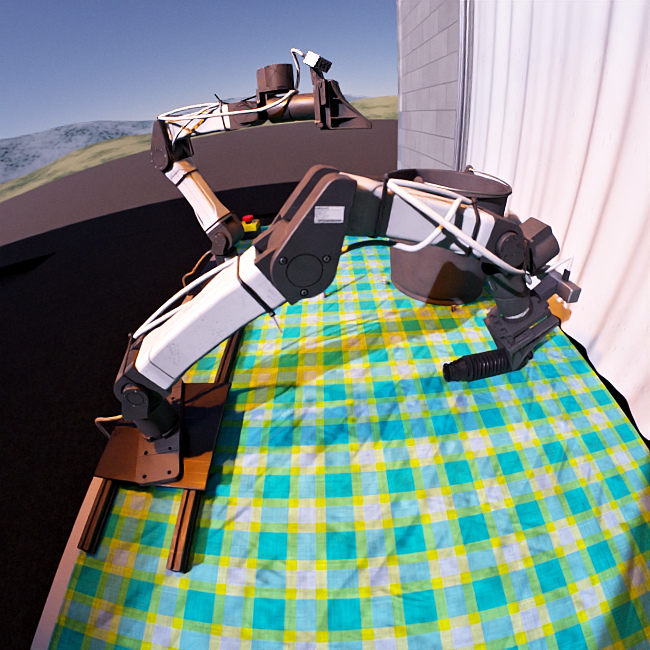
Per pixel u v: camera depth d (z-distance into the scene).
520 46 0.551
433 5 1.500
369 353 0.588
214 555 0.308
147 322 0.365
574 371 0.506
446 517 0.337
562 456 0.376
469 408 0.470
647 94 0.278
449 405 0.479
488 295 0.728
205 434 0.426
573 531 0.288
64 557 0.277
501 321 0.459
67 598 0.235
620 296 0.434
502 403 0.470
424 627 0.236
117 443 0.406
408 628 0.238
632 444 0.363
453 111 1.668
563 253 0.575
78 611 0.226
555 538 0.287
